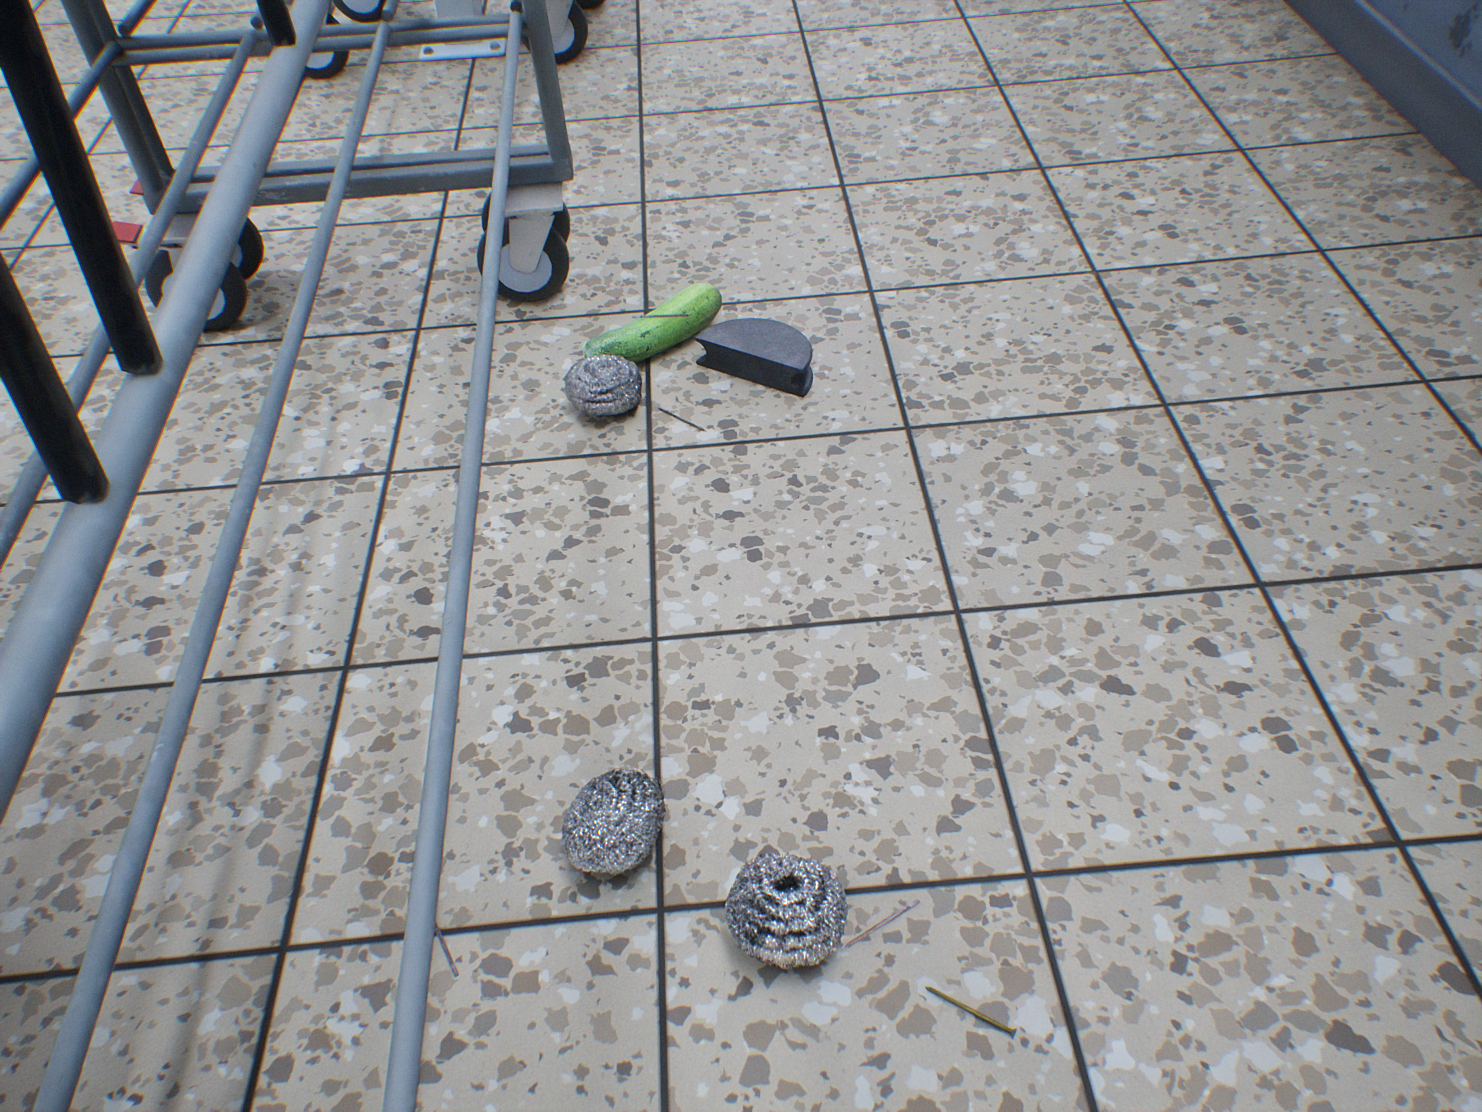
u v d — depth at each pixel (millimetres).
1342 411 1194
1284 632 997
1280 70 1739
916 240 1465
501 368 1317
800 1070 762
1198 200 1496
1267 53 1781
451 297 1424
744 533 1112
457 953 830
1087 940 814
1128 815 880
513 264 1360
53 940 854
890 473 1162
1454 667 963
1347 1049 757
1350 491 1112
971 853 864
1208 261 1398
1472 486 1109
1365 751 911
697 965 814
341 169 1000
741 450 1198
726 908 808
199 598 1087
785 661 1000
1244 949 805
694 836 885
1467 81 1500
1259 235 1431
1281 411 1199
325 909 859
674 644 1019
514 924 843
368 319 1399
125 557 1130
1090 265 1405
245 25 2051
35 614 249
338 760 951
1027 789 900
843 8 1989
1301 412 1196
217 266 352
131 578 1110
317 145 1722
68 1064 475
